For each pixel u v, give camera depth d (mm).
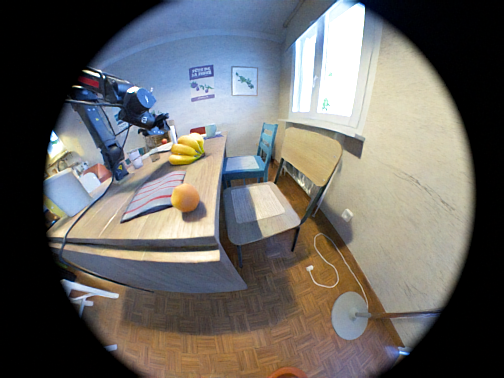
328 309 407
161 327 238
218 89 1136
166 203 145
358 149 540
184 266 115
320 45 351
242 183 1569
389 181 362
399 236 295
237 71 997
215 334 304
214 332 313
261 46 749
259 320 403
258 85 1226
